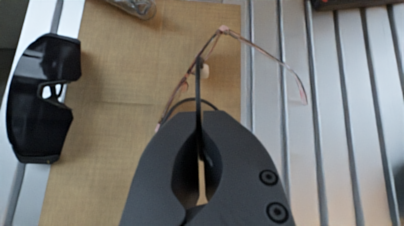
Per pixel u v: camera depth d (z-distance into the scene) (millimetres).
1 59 1027
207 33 280
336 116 269
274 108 266
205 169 142
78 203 223
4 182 227
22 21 823
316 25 298
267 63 279
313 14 302
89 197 225
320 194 254
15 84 198
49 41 229
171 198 82
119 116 247
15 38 947
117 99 252
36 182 229
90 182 229
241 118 260
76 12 279
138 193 84
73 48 233
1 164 231
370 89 280
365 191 249
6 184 227
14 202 231
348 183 250
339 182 250
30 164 233
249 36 301
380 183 252
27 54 210
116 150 238
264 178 88
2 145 236
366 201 247
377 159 259
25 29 269
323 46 291
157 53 268
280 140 258
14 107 198
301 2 305
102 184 229
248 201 81
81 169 231
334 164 254
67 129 213
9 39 957
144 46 270
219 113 140
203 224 74
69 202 223
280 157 252
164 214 77
